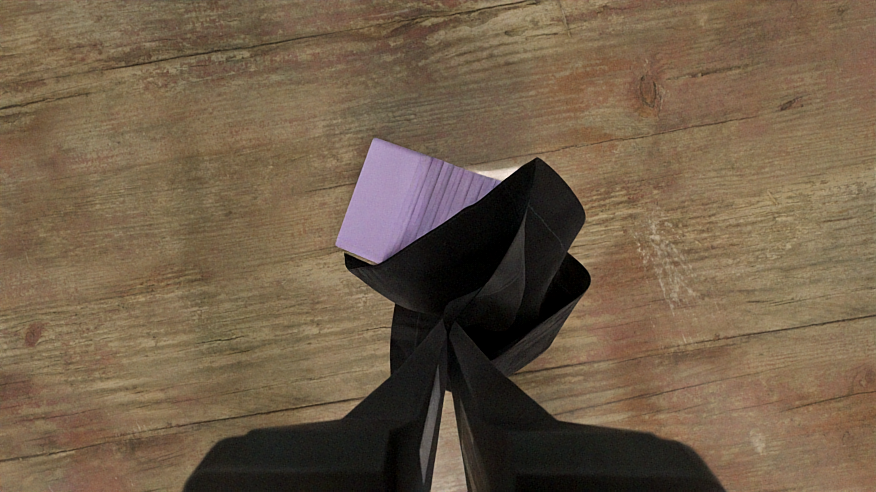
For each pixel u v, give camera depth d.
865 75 0.239
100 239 0.253
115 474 0.263
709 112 0.242
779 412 0.254
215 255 0.253
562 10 0.239
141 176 0.250
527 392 0.256
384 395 0.074
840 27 0.238
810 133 0.242
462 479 0.260
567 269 0.219
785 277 0.248
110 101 0.247
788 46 0.239
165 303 0.255
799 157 0.243
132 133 0.248
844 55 0.239
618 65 0.241
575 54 0.241
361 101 0.245
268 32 0.243
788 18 0.238
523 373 0.255
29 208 0.252
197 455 0.262
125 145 0.249
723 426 0.255
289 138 0.247
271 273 0.253
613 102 0.243
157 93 0.246
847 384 0.252
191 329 0.256
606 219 0.247
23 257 0.254
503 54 0.242
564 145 0.245
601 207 0.247
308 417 0.259
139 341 0.257
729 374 0.253
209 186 0.250
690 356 0.252
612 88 0.242
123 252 0.253
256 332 0.256
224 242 0.252
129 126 0.248
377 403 0.071
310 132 0.247
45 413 0.261
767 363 0.252
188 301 0.255
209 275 0.253
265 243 0.252
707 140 0.243
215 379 0.258
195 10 0.243
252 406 0.259
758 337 0.251
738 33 0.239
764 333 0.251
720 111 0.242
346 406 0.258
